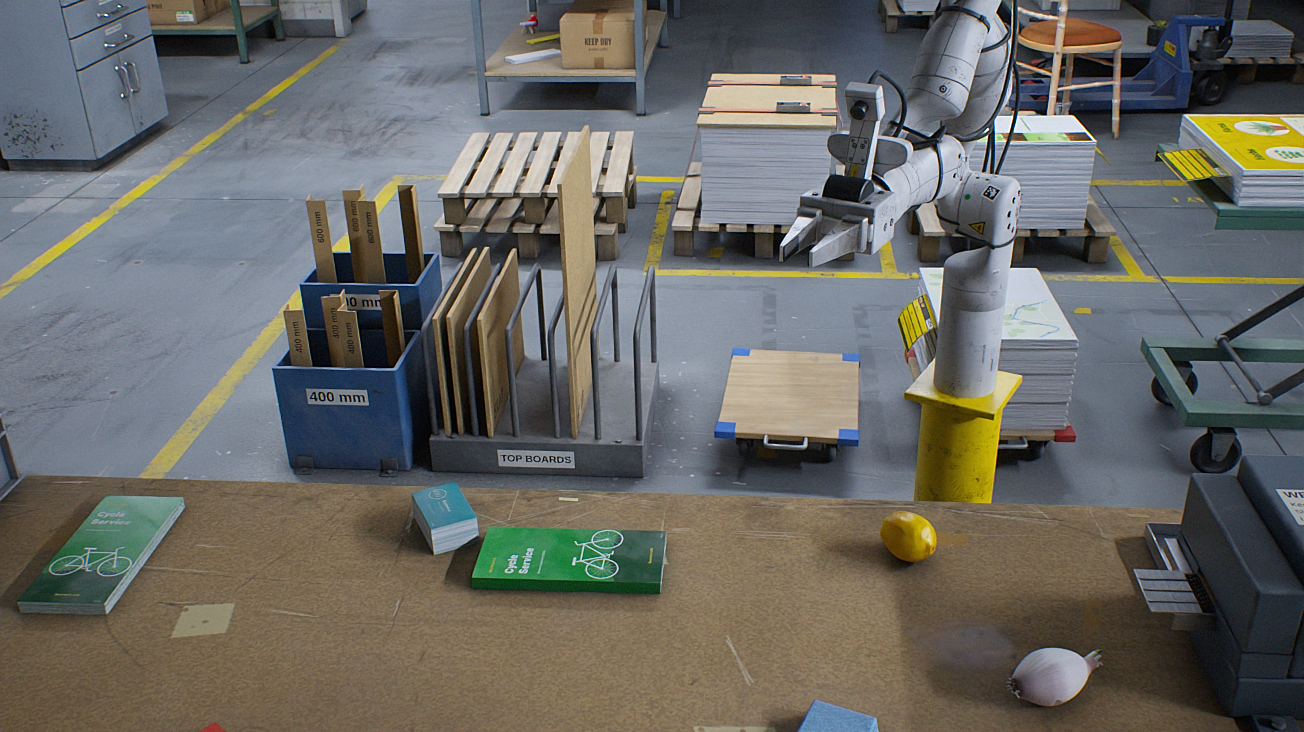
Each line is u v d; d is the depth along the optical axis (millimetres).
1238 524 1193
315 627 1319
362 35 8058
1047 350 3039
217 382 3734
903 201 1330
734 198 4408
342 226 4907
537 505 1519
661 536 1427
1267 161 2814
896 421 3436
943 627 1297
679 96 6543
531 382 3476
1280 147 2903
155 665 1270
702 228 4432
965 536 1441
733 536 1451
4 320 4172
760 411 3254
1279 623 1115
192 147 5905
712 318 4064
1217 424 3062
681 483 3177
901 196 1325
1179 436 3332
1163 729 1159
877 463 3243
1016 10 1558
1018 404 3112
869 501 1511
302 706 1212
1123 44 6521
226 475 3260
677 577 1383
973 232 1731
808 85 4702
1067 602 1329
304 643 1296
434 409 3191
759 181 4367
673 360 3799
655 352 3554
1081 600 1332
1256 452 3251
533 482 3197
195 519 1507
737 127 4290
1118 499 3068
